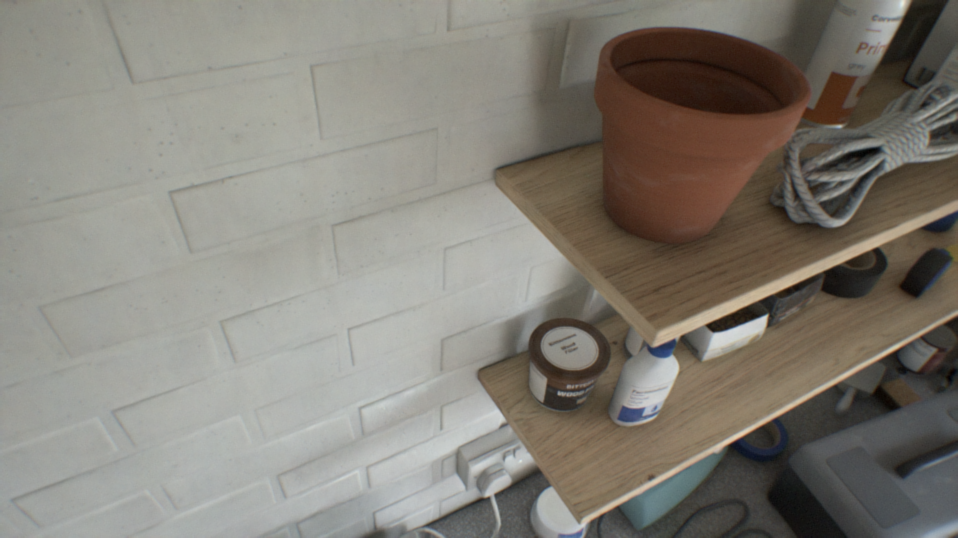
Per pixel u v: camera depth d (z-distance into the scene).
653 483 0.743
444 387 0.830
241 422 0.676
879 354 0.894
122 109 0.410
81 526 0.659
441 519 1.111
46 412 0.538
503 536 1.093
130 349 0.541
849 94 0.670
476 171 0.603
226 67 0.424
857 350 0.896
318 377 0.689
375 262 0.616
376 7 0.447
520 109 0.581
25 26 0.354
